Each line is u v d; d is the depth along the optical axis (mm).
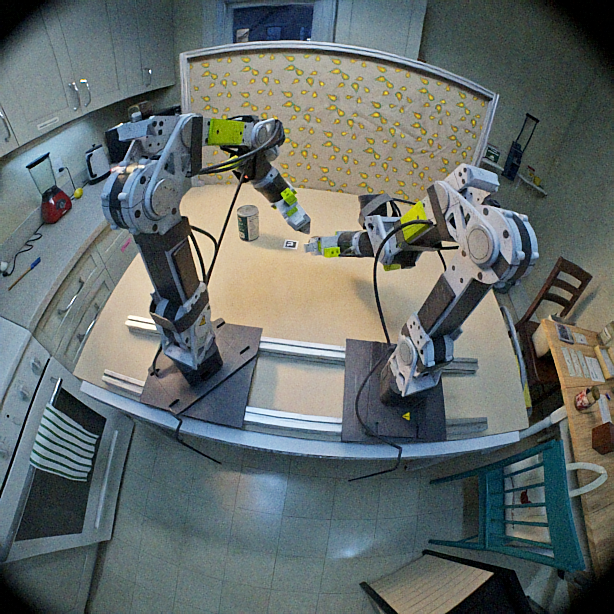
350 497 1062
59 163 828
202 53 573
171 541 812
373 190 1061
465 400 541
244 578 739
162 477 1035
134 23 583
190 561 757
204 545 835
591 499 335
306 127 871
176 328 370
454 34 749
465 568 481
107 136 1083
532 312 1146
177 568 712
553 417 679
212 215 935
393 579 658
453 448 471
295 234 876
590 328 951
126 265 1085
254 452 1191
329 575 775
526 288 1767
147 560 700
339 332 648
